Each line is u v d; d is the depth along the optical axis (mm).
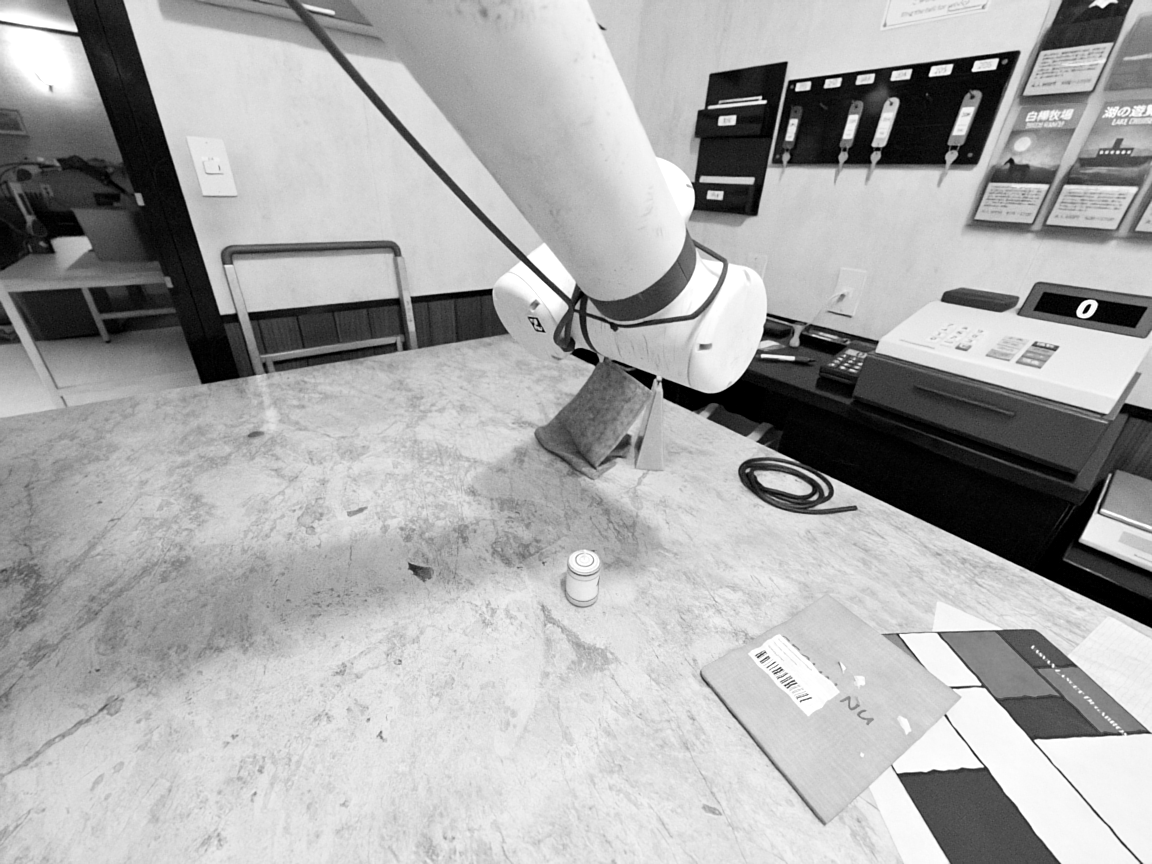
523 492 756
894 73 1087
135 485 727
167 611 526
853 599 587
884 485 901
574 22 203
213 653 484
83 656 474
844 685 476
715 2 1389
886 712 454
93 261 2550
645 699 461
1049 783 408
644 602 568
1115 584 717
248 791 378
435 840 356
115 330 3741
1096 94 876
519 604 557
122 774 385
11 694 438
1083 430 666
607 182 251
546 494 754
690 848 358
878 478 907
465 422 963
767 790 395
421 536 654
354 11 1068
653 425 798
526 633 522
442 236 1477
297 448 844
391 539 646
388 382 1128
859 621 539
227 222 1148
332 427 919
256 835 354
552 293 423
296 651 490
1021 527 751
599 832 365
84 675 457
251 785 382
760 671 487
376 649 496
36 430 860
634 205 268
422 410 1003
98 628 503
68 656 474
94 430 869
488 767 401
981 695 479
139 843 347
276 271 1248
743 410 1526
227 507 691
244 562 596
